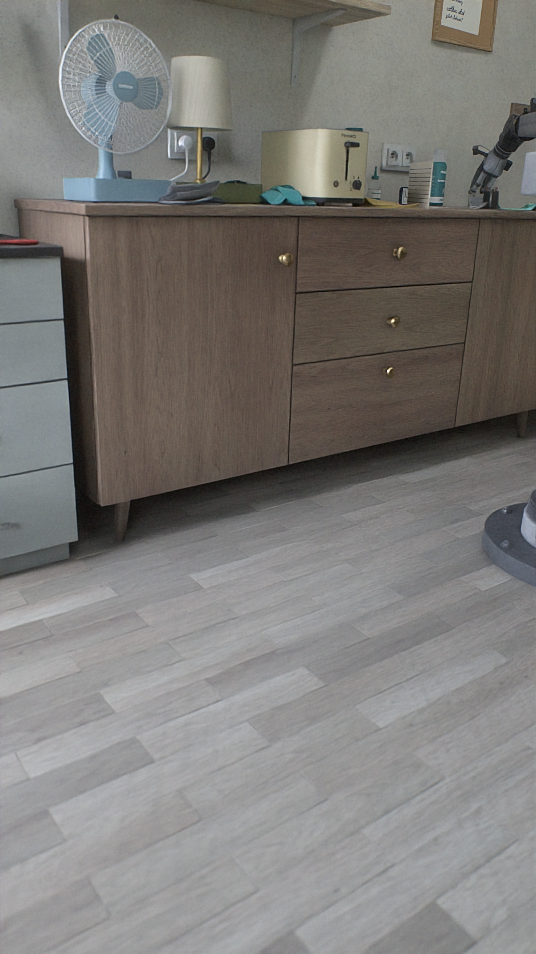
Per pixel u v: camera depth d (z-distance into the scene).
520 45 2.682
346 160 1.929
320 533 1.964
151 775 1.142
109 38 1.851
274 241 1.805
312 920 0.919
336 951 0.881
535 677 1.403
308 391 2.019
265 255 1.803
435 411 2.354
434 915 0.930
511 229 2.298
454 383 2.366
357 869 0.992
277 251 1.819
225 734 1.233
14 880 0.958
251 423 1.939
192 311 1.734
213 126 1.736
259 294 1.828
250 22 2.055
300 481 2.306
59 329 1.559
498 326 2.407
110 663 1.406
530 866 1.002
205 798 1.102
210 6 1.974
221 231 1.712
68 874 0.970
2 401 1.536
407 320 2.155
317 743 1.220
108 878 0.967
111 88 1.613
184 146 2.019
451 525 2.036
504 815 1.086
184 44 1.967
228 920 0.916
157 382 1.738
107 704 1.295
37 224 1.748
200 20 1.971
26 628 1.506
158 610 1.586
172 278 1.677
